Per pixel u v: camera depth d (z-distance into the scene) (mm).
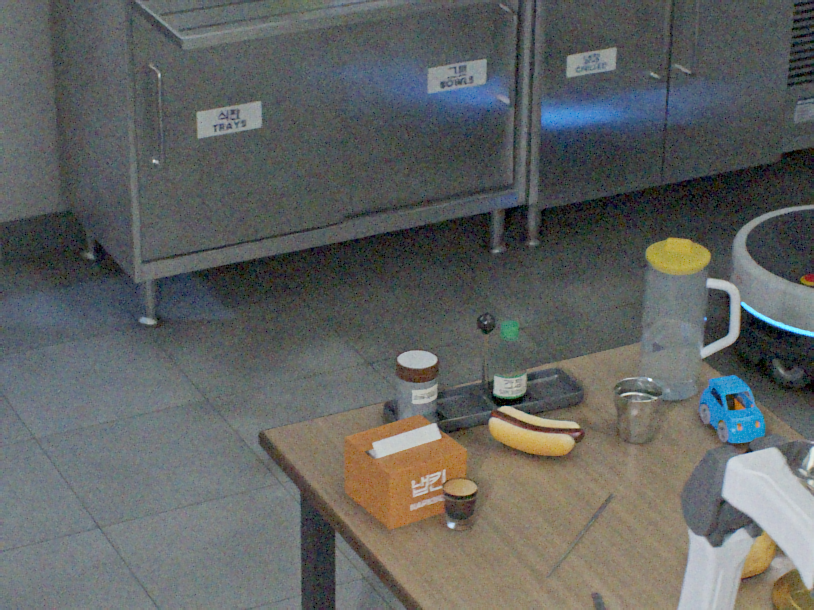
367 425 3545
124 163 5302
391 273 5783
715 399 3528
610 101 5752
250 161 5417
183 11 4948
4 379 5266
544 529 3286
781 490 2507
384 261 5844
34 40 5613
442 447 3307
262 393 5222
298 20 4923
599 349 5433
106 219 5503
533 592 3143
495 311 5602
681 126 5886
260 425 5093
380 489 3275
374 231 5649
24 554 4619
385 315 5576
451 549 3236
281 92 5379
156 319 5504
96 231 5592
